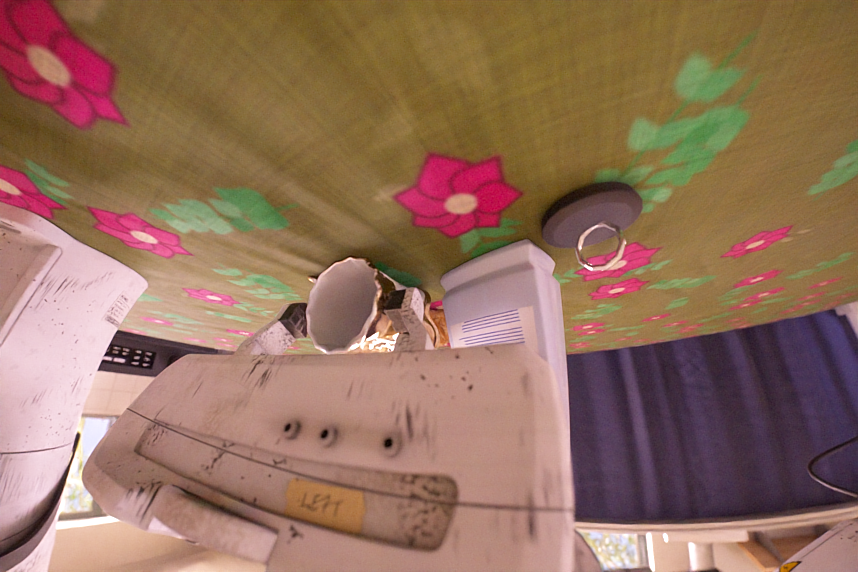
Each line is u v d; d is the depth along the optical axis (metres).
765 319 0.517
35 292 0.097
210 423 0.080
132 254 0.142
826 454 0.133
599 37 0.050
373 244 0.142
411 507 0.051
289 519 0.051
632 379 0.745
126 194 0.091
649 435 0.658
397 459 0.058
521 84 0.063
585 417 0.785
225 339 0.486
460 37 0.053
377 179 0.096
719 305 0.312
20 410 0.086
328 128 0.075
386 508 0.052
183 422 0.083
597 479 0.693
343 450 0.063
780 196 0.095
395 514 0.050
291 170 0.090
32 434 0.089
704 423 0.595
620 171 0.091
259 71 0.057
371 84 0.063
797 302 0.349
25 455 0.083
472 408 0.064
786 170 0.079
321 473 0.061
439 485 0.053
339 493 0.056
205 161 0.082
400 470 0.056
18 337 0.088
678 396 0.667
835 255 0.157
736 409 0.566
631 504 0.611
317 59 0.056
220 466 0.068
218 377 0.099
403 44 0.054
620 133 0.075
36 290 0.097
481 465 0.053
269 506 0.056
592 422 0.772
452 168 0.092
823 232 0.122
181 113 0.063
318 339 0.141
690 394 0.648
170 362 0.764
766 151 0.072
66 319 0.116
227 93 0.061
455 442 0.058
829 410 0.429
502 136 0.079
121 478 0.058
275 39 0.050
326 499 0.055
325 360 0.093
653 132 0.073
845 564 0.053
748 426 0.533
